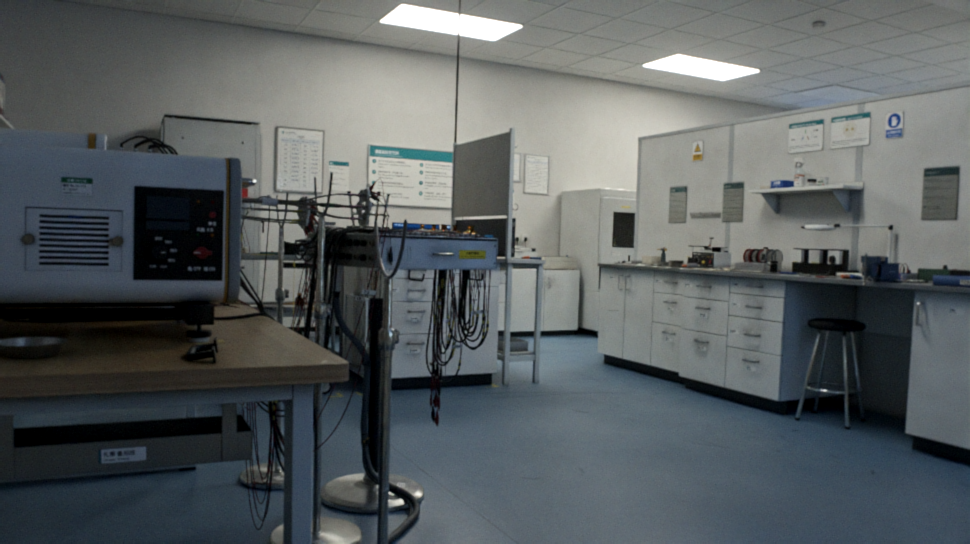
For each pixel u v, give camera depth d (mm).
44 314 1323
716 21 6500
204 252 1373
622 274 6031
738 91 9328
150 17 6729
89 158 1300
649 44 7336
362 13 6628
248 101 7163
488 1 6197
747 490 3055
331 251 2546
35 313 1316
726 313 4861
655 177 6618
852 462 3501
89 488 2803
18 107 6308
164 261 1359
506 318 5197
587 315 8262
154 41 6758
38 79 6362
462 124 8173
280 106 7300
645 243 6740
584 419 4253
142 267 1343
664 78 8783
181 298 1391
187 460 1219
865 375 4725
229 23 7016
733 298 4806
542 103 8600
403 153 7876
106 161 1311
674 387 5324
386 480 1748
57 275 1284
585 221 8308
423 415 4227
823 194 5025
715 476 3238
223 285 1411
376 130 7747
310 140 7435
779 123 5366
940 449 3625
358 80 7630
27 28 6297
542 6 6281
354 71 7605
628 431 4002
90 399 1087
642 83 9078
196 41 6919
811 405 4814
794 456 3586
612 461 3428
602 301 6277
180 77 6877
